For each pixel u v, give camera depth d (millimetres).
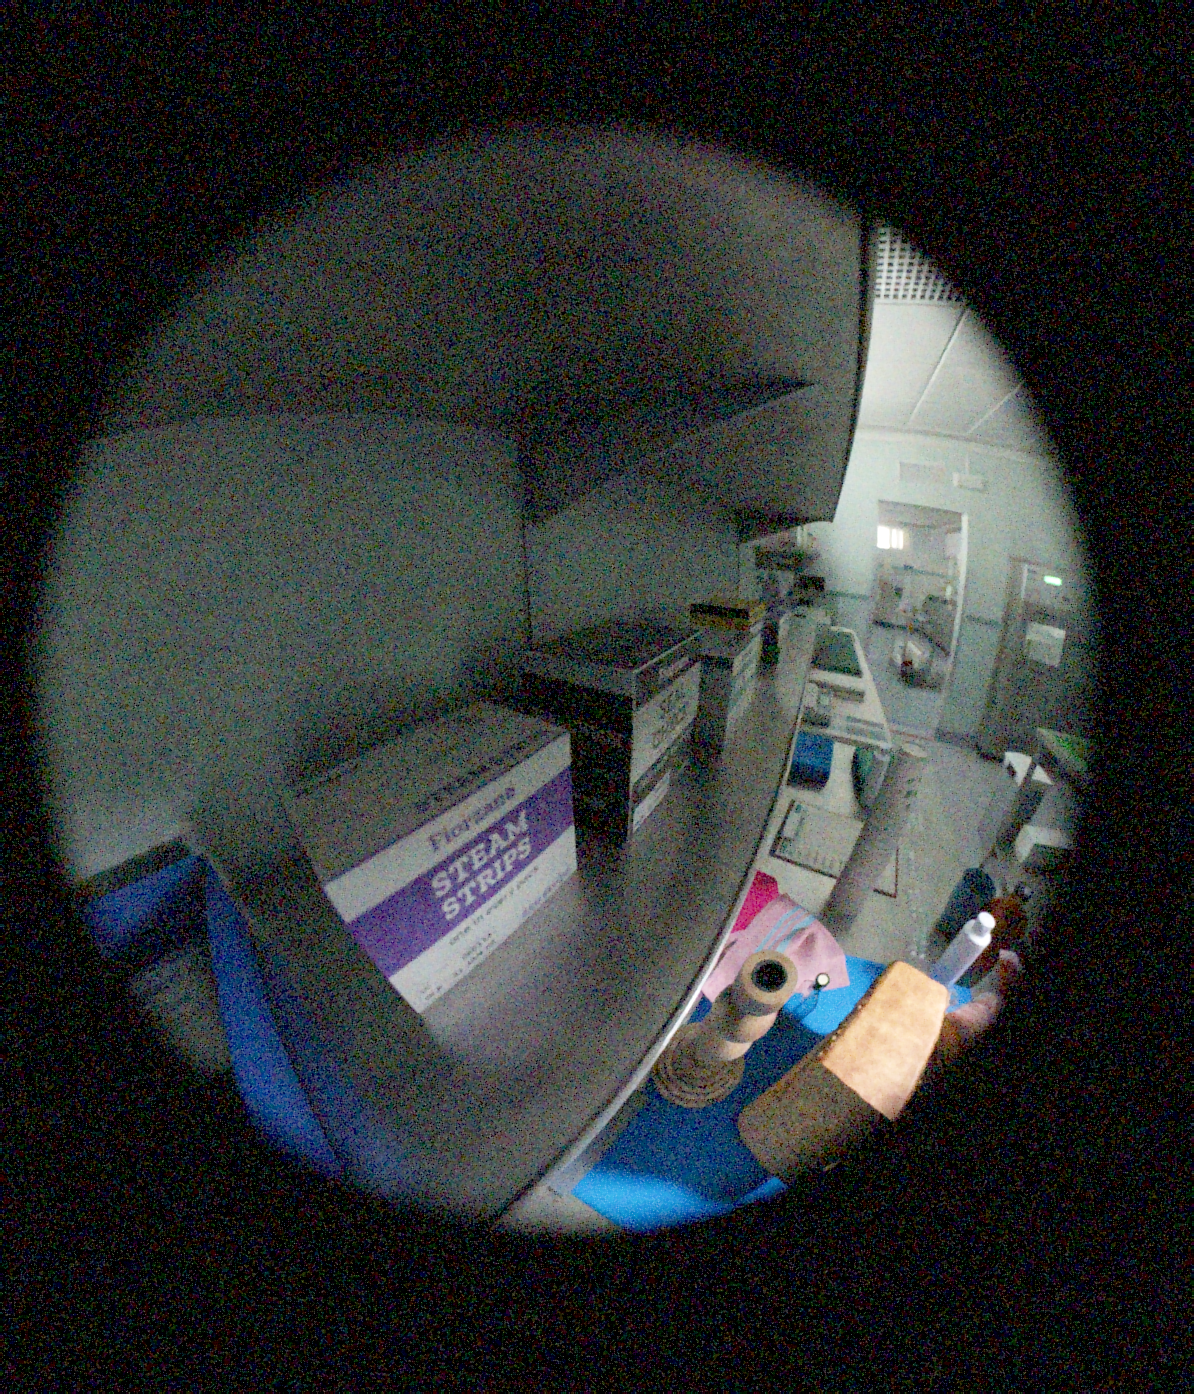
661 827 238
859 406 148
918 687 3302
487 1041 104
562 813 184
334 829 106
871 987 199
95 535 73
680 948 146
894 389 1208
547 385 195
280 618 186
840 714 1203
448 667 300
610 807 229
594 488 282
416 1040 100
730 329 114
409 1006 116
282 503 170
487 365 160
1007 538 1303
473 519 291
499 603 332
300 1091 55
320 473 184
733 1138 163
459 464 268
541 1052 100
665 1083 249
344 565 215
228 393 97
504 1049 101
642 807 235
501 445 295
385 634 250
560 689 229
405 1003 117
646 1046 99
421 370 151
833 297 67
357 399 164
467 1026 110
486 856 140
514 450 308
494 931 151
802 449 279
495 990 130
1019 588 1244
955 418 1125
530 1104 76
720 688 316
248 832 175
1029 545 1142
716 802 256
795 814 709
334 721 227
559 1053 99
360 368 130
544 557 359
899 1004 158
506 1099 78
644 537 523
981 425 1001
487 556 311
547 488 314
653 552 552
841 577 2613
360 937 92
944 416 1183
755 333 112
